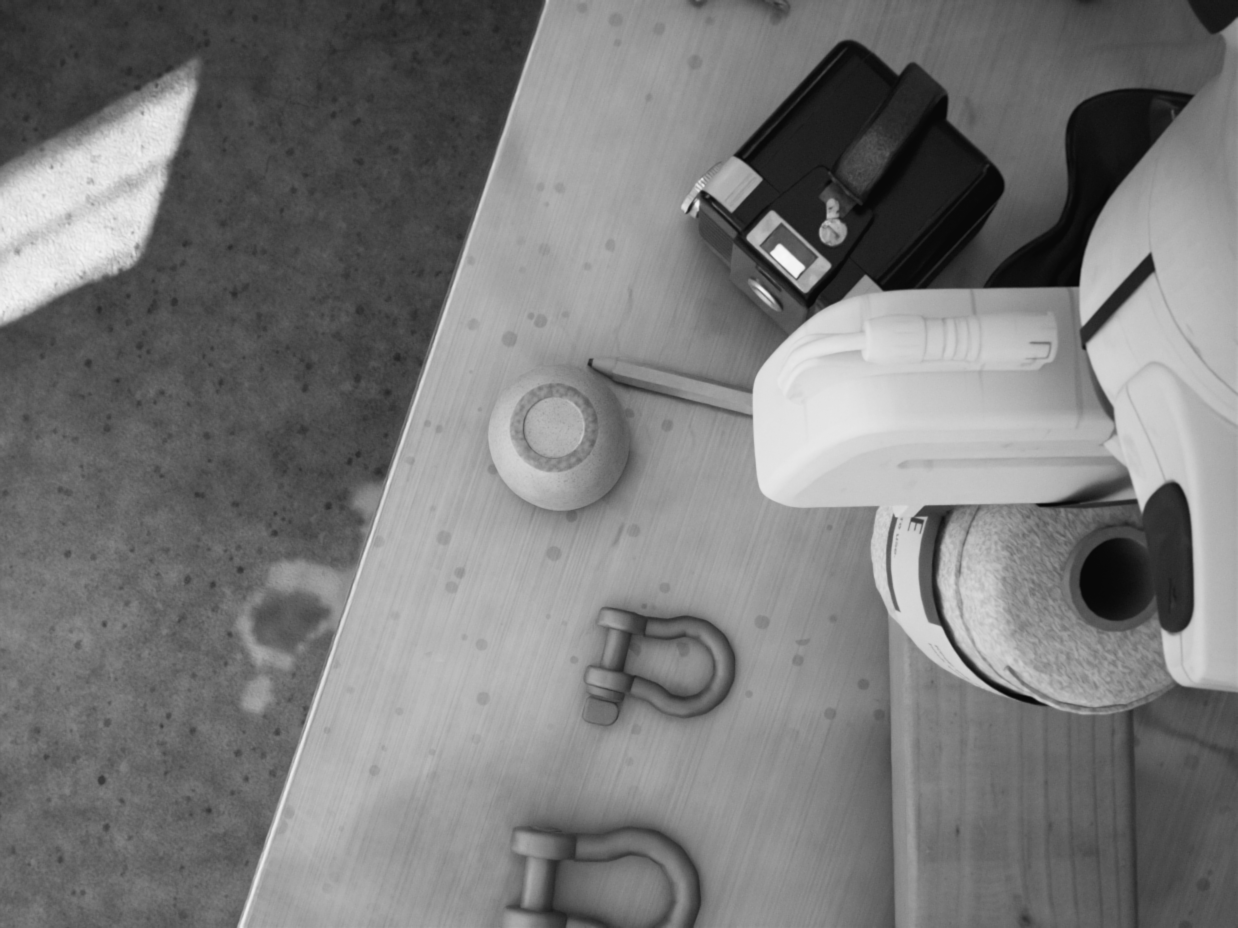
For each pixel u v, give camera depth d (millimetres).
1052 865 899
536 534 1012
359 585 1021
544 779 1011
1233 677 486
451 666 1016
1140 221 477
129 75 1935
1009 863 901
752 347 1002
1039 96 989
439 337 1018
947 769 904
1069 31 988
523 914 983
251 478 1921
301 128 1918
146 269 1932
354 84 1913
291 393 1917
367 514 1909
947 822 904
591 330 1010
